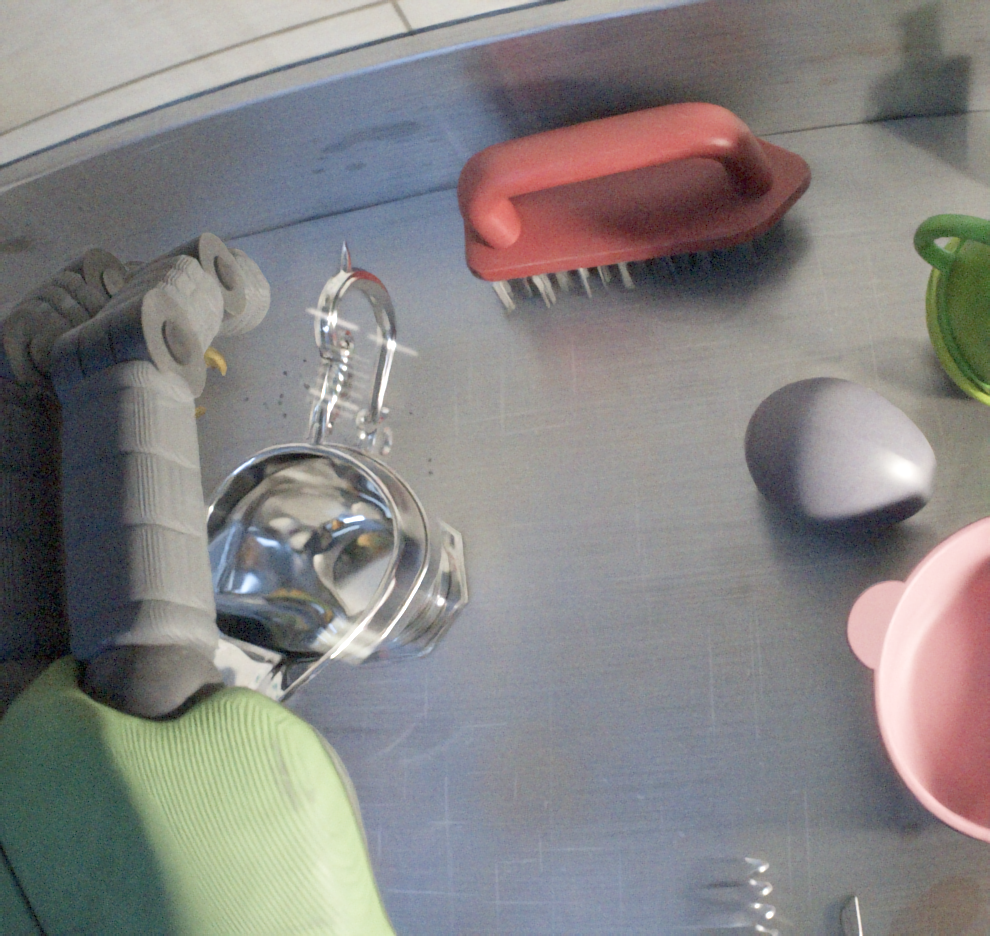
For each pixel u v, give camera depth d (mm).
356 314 531
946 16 410
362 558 454
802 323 456
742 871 379
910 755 360
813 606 410
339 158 518
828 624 405
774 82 463
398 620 384
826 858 371
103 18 436
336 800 108
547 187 435
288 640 419
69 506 115
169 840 96
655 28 433
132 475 113
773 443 384
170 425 120
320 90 469
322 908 102
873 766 379
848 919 356
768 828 383
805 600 412
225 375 543
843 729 388
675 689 415
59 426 133
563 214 471
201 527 118
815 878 369
